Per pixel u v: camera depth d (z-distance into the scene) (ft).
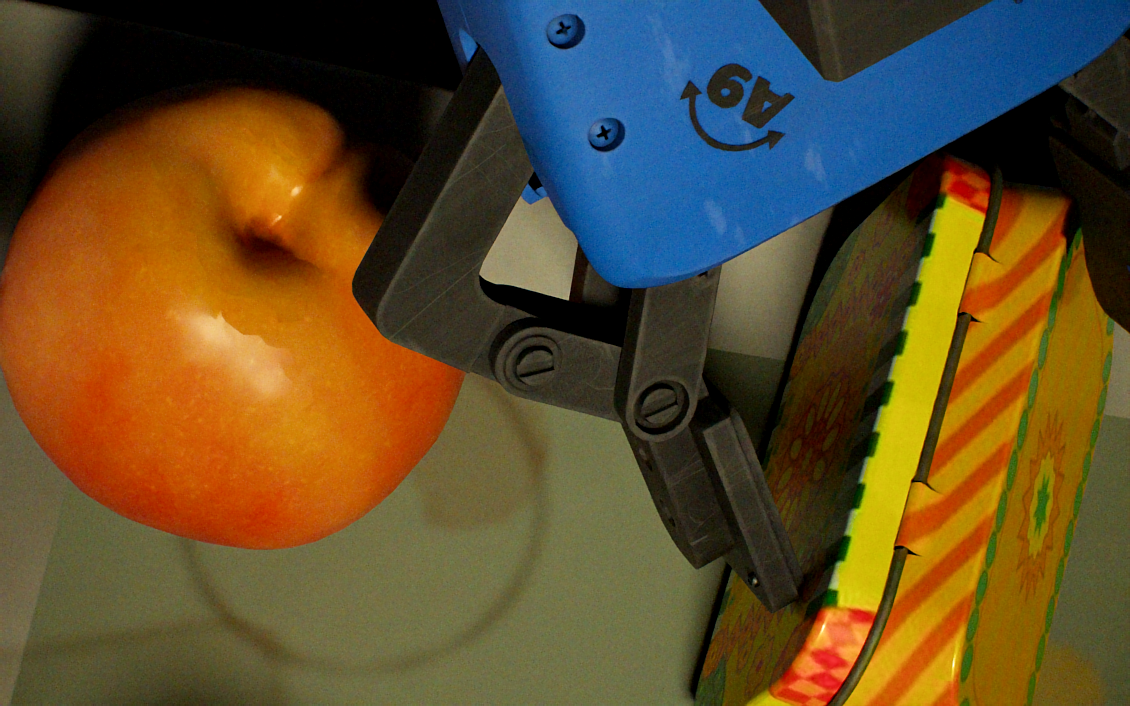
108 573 1.958
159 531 1.970
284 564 1.963
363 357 1.792
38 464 1.987
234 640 1.942
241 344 1.763
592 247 1.633
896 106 1.643
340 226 1.802
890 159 1.661
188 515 1.833
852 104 1.631
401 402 1.820
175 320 1.757
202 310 1.757
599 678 1.937
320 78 2.106
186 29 5.391
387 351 1.803
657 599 1.959
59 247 1.786
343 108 2.097
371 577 1.961
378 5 5.420
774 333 2.036
